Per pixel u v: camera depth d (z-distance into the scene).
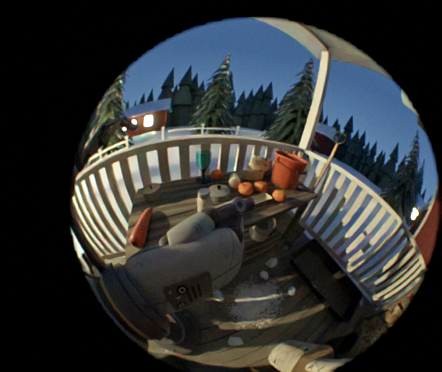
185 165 0.569
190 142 0.489
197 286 0.062
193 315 0.476
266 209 0.490
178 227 0.077
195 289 0.061
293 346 0.273
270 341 0.402
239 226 0.121
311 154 1.035
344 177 0.837
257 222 0.439
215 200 0.454
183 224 0.080
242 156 0.766
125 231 0.455
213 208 0.109
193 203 0.422
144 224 0.244
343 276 0.821
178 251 0.062
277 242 0.971
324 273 0.947
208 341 0.321
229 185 0.581
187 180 0.542
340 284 0.819
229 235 0.097
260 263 0.997
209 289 0.073
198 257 0.068
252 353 0.287
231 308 0.613
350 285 0.722
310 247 1.197
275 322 0.551
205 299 0.621
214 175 0.569
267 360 0.219
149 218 0.284
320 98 0.702
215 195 0.445
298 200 0.607
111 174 0.255
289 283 0.863
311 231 1.251
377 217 0.608
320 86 0.622
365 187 0.667
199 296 0.065
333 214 1.002
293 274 0.943
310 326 0.491
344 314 0.494
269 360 0.215
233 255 0.094
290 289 0.786
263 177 0.743
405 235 0.318
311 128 0.929
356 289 0.645
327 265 1.000
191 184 0.521
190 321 0.404
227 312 0.578
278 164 0.612
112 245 0.368
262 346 0.358
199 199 0.323
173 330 0.247
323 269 0.988
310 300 0.718
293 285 0.848
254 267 0.953
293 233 1.168
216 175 0.570
